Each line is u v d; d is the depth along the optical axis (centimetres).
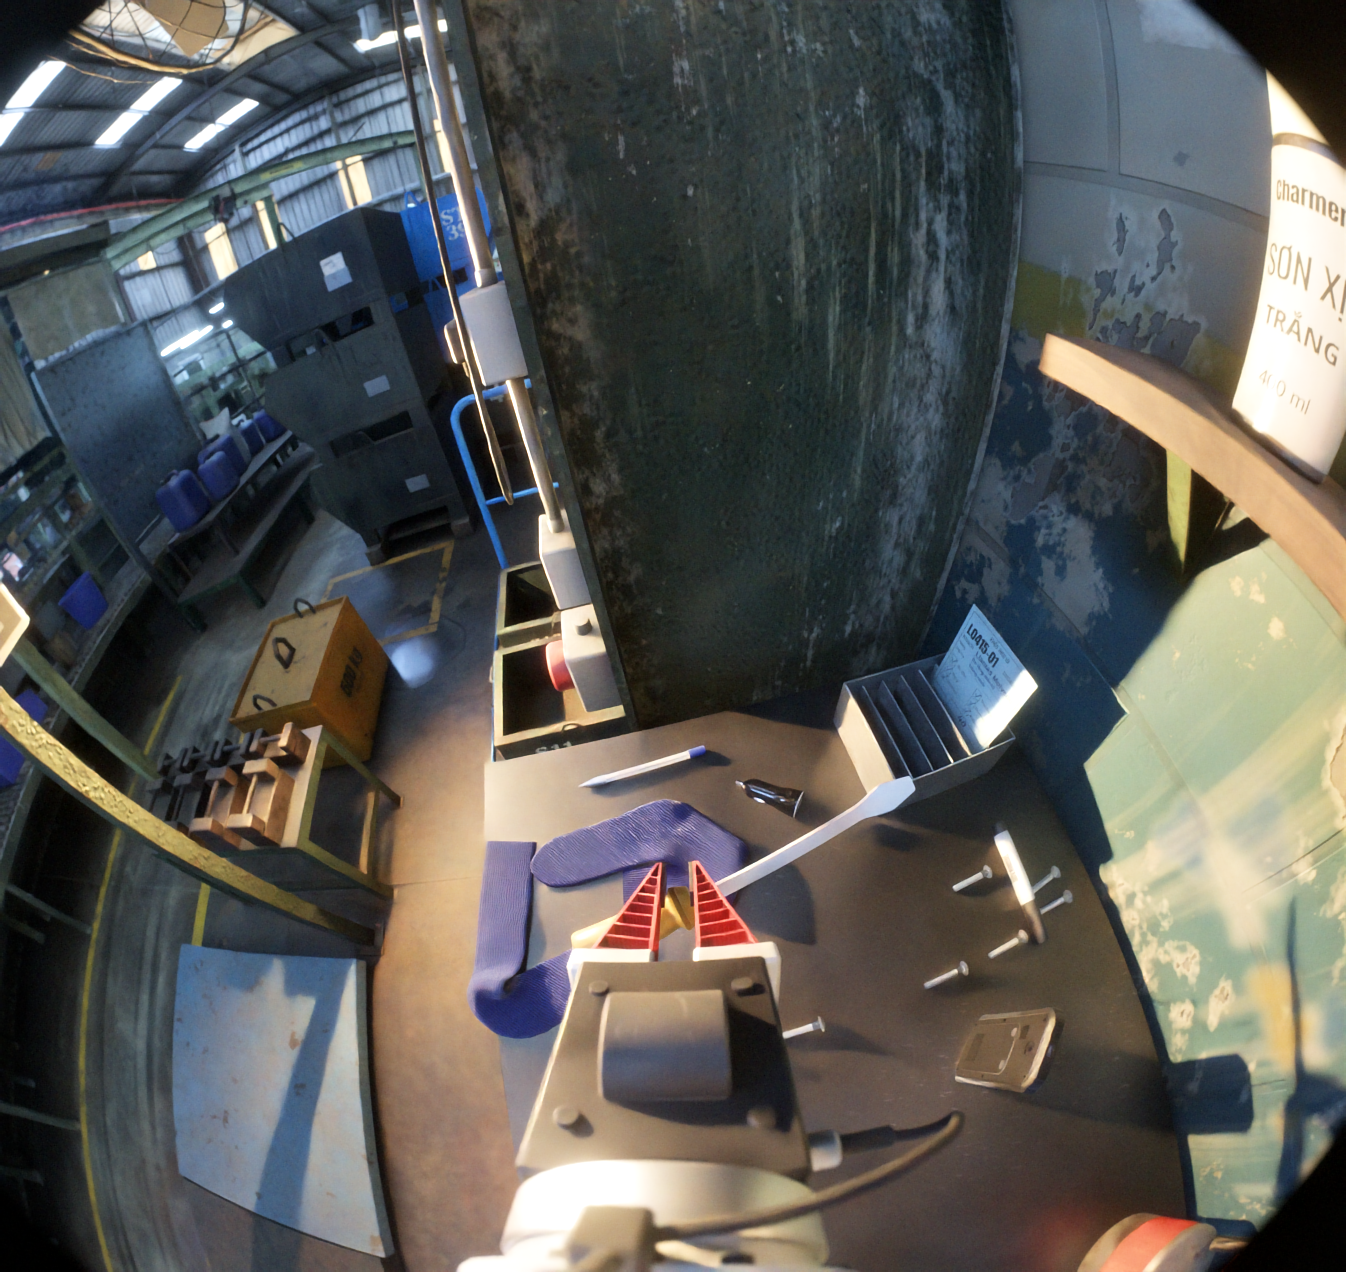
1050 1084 21.1
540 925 40.5
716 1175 5.2
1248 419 8.9
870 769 43.3
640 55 19.2
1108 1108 16.6
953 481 48.0
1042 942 29.6
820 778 47.0
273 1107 67.5
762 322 39.2
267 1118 64.5
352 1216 48.7
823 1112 25.8
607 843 45.3
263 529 256.9
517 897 42.3
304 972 98.0
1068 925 30.6
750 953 14.7
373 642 180.6
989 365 35.7
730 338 40.1
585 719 106.3
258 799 91.3
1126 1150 12.3
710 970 13.1
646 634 67.1
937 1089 24.7
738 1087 8.2
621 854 44.4
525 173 26.1
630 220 30.8
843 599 69.4
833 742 49.6
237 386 387.6
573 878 43.2
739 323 39.1
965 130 21.4
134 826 50.7
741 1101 7.8
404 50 14.1
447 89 18.7
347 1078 77.9
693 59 19.7
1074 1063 21.5
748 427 47.5
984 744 40.3
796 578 64.6
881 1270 13.4
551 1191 5.1
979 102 17.7
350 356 170.4
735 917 18.0
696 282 35.7
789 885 40.3
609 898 41.8
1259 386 7.6
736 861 41.0
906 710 47.3
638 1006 9.9
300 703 130.7
